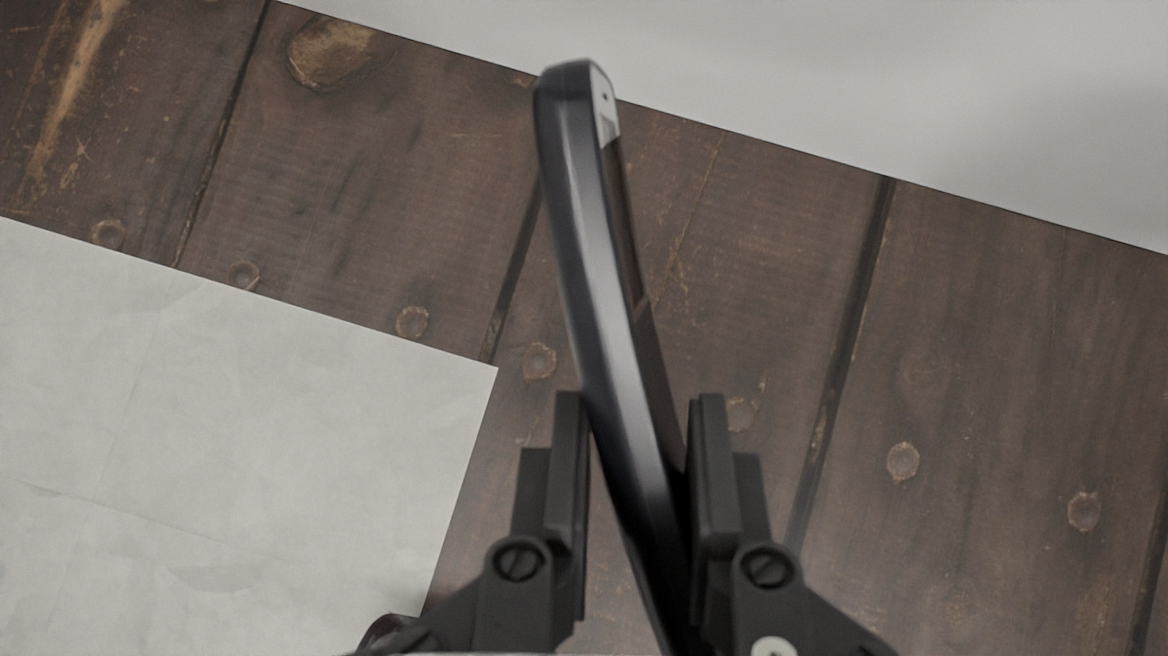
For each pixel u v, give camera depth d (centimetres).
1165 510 39.8
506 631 15.2
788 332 40.8
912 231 41.3
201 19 42.7
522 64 41.4
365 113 42.1
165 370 40.7
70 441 40.4
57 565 39.7
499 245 41.3
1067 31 26.8
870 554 39.6
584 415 19.3
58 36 42.6
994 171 37.7
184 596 39.5
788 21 30.8
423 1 37.9
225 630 39.4
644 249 41.3
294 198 41.6
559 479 17.6
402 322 40.9
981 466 40.1
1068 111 31.2
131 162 41.9
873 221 41.4
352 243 41.4
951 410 40.3
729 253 41.2
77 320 41.0
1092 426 40.2
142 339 40.9
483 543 39.8
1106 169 34.6
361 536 39.8
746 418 40.4
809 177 41.6
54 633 39.4
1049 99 30.8
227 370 40.7
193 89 42.3
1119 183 35.5
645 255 41.2
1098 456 40.1
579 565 17.5
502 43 39.8
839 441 40.2
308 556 39.7
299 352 40.8
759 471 18.9
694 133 41.9
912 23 28.7
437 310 41.0
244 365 40.7
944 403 40.4
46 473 40.2
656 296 41.0
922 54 30.4
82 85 42.3
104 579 39.6
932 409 40.4
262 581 39.6
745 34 32.6
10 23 42.7
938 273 41.1
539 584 16.0
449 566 39.7
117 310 41.0
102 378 40.7
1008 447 40.1
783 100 37.0
